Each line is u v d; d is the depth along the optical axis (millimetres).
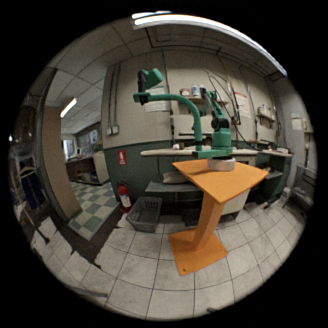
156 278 307
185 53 564
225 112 844
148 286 219
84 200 1390
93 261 327
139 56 652
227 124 279
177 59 647
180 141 1049
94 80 909
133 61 701
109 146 1186
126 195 1157
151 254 566
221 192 181
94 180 2134
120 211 1216
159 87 861
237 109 719
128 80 849
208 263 371
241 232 546
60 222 589
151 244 687
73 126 2797
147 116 1007
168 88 810
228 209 672
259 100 584
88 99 1512
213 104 304
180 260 473
